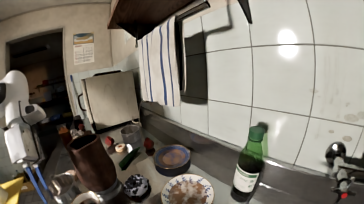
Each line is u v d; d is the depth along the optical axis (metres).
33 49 1.529
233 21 0.265
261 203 0.197
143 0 0.307
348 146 0.081
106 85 0.694
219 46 0.321
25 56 1.611
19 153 0.103
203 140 0.423
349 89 0.084
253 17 0.222
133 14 0.391
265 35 0.215
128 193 0.261
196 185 0.298
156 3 0.339
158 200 0.263
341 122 0.102
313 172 0.144
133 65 0.888
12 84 0.134
